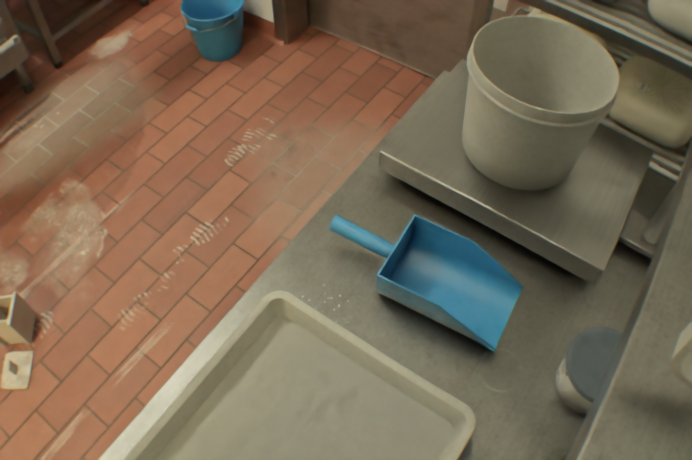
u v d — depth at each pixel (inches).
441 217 36.79
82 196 81.45
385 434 28.13
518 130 30.21
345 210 37.21
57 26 107.48
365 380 29.95
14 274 73.76
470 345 31.67
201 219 78.67
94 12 99.77
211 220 78.54
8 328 64.28
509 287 33.03
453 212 37.00
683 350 10.72
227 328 32.52
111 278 73.36
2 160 86.25
